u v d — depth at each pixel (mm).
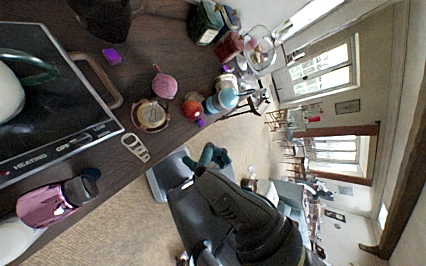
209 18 344
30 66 147
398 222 2204
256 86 815
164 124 330
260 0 550
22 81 128
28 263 507
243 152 2086
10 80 113
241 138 2078
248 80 734
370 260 3069
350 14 1243
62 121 168
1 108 109
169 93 298
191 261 294
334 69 2696
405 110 1938
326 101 2968
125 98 267
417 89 1619
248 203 94
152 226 953
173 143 346
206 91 462
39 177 168
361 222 3871
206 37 421
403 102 1964
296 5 768
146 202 944
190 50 421
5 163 129
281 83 3730
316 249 3738
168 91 291
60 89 168
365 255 3196
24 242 126
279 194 2311
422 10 1323
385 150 2629
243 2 511
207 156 129
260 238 76
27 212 91
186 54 406
